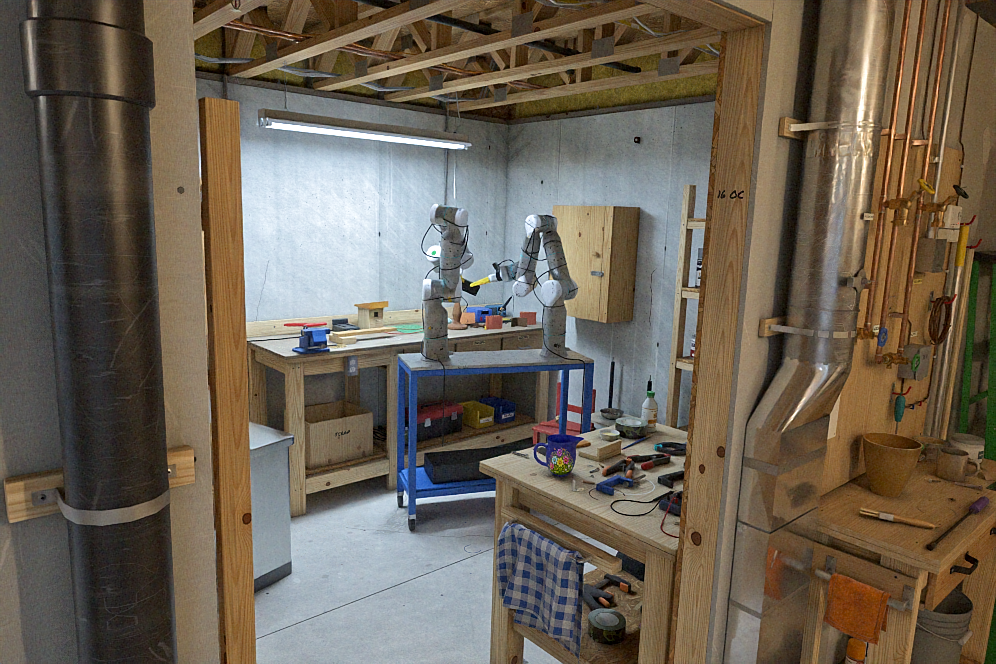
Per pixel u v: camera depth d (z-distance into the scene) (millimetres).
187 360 754
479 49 2922
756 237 1517
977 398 2732
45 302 659
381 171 4369
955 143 2271
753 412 1613
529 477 2222
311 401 4289
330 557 3266
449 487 3611
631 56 2957
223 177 1270
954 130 2246
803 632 1814
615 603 2437
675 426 3751
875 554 1765
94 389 604
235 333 1328
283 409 4173
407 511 3800
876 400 2100
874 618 1660
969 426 2915
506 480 2252
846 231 1475
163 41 691
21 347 651
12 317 643
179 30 699
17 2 611
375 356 3868
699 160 3848
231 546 1389
